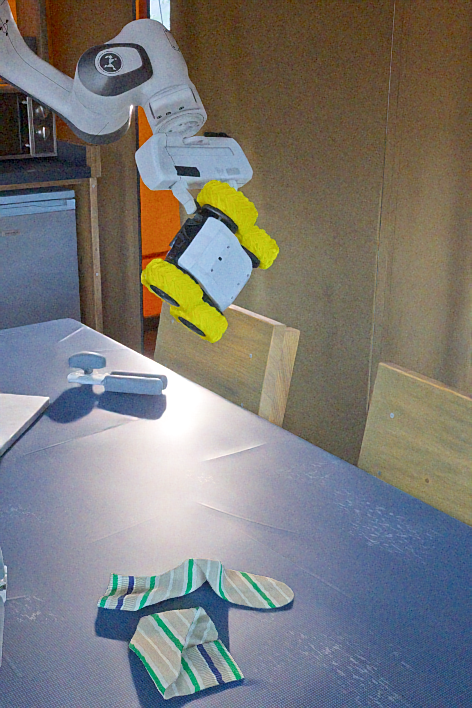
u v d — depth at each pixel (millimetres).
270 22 2641
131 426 1443
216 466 1309
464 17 2078
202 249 1275
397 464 1418
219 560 1070
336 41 2406
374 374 2542
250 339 1697
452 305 2270
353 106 2406
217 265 1297
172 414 1491
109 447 1367
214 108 2898
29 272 3268
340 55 2405
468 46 2083
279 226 2802
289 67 2609
